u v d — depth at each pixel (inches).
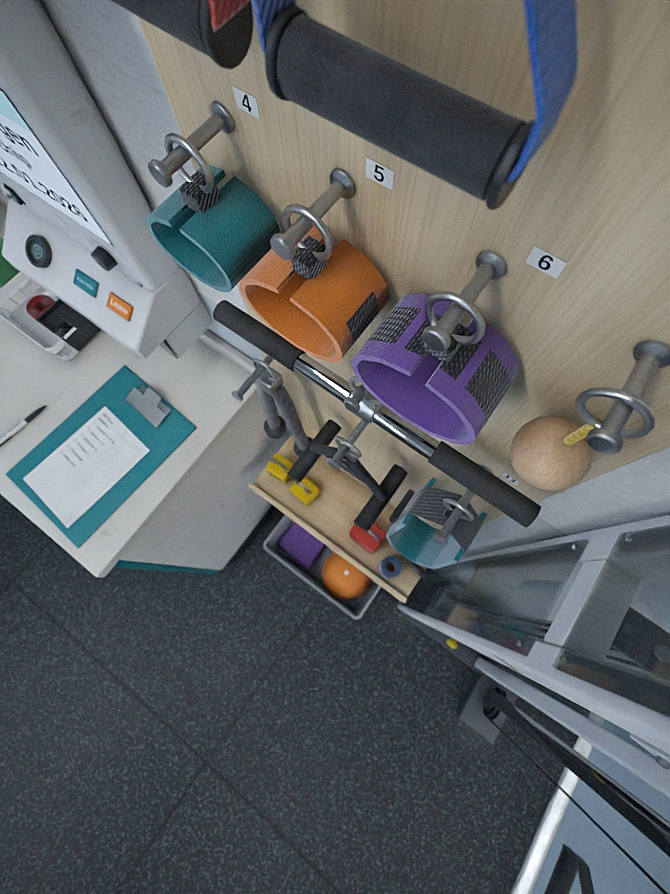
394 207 11.99
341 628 63.65
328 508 44.62
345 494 45.05
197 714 60.43
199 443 35.30
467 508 23.57
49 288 29.96
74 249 28.22
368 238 13.70
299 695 61.02
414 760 58.54
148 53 14.35
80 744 59.55
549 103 5.95
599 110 7.46
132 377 37.06
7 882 55.47
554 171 8.66
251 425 41.56
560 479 12.98
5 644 63.47
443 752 58.79
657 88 6.84
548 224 9.63
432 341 10.76
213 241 14.20
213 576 66.05
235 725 59.98
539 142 6.60
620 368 11.67
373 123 7.52
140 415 35.97
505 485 18.98
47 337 38.36
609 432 9.64
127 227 22.55
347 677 61.66
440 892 54.49
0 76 15.67
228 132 13.49
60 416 36.15
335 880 54.89
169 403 36.41
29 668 62.46
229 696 61.07
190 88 13.18
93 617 64.42
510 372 13.29
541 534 27.52
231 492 47.66
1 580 66.19
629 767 27.51
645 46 6.57
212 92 12.73
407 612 52.44
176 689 61.40
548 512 24.16
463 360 12.55
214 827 56.59
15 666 62.57
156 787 57.95
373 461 35.05
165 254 25.72
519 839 55.97
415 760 58.54
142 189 22.73
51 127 17.34
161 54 12.81
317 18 9.15
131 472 34.48
